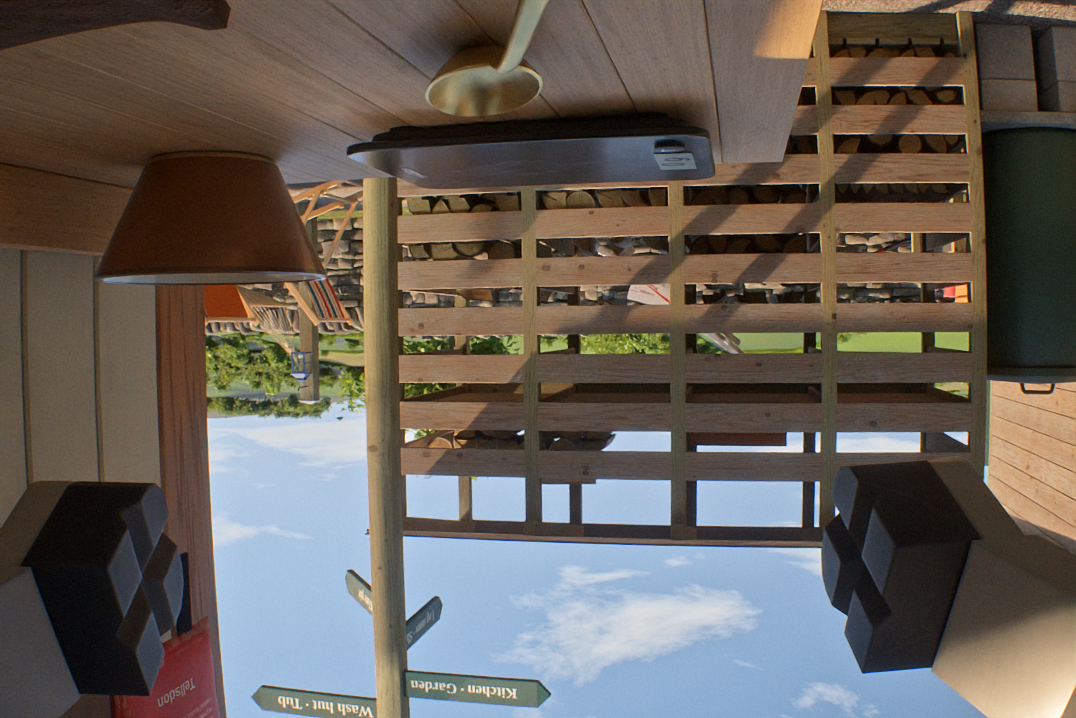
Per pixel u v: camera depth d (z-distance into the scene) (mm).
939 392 3438
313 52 401
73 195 682
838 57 2917
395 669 2769
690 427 3052
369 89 472
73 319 708
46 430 674
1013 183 2950
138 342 798
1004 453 4944
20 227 623
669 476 3071
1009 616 85
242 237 599
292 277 728
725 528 4020
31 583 82
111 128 527
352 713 2836
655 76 455
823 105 2932
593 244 3490
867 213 2919
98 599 85
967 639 90
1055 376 2922
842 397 3548
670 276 3048
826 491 2973
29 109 462
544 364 3139
